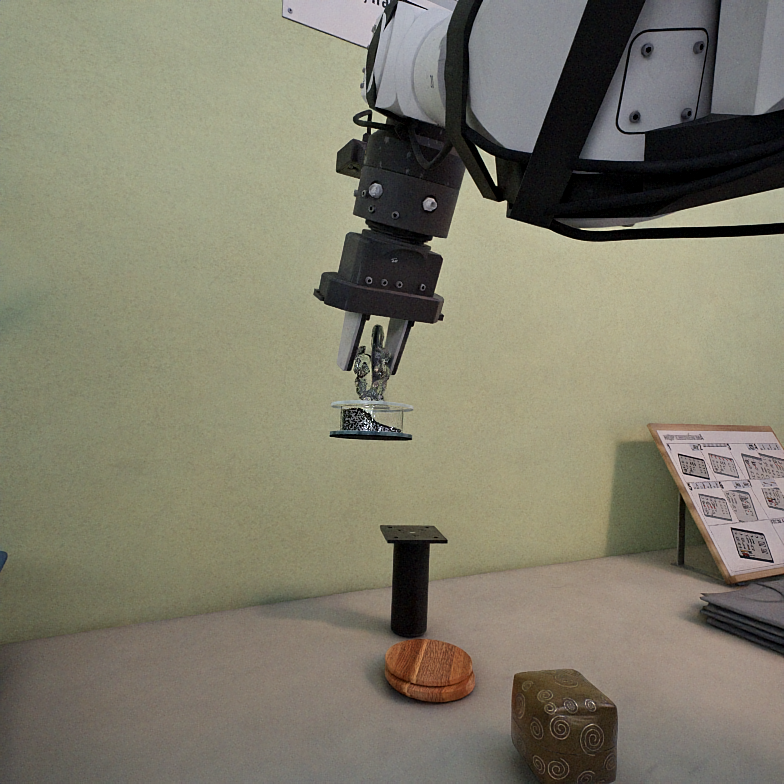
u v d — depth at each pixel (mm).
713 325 1386
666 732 560
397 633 746
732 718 592
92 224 750
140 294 778
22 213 714
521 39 226
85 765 478
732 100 207
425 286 508
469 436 1043
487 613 842
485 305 1058
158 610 792
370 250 475
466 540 1041
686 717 589
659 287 1291
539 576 1030
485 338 1059
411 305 510
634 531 1257
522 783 476
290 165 877
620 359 1233
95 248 752
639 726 568
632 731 558
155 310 787
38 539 724
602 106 221
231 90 834
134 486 776
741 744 548
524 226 1101
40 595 726
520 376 1100
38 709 557
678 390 1326
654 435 1162
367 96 416
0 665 639
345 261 500
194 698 583
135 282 775
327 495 910
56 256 731
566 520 1160
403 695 603
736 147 206
